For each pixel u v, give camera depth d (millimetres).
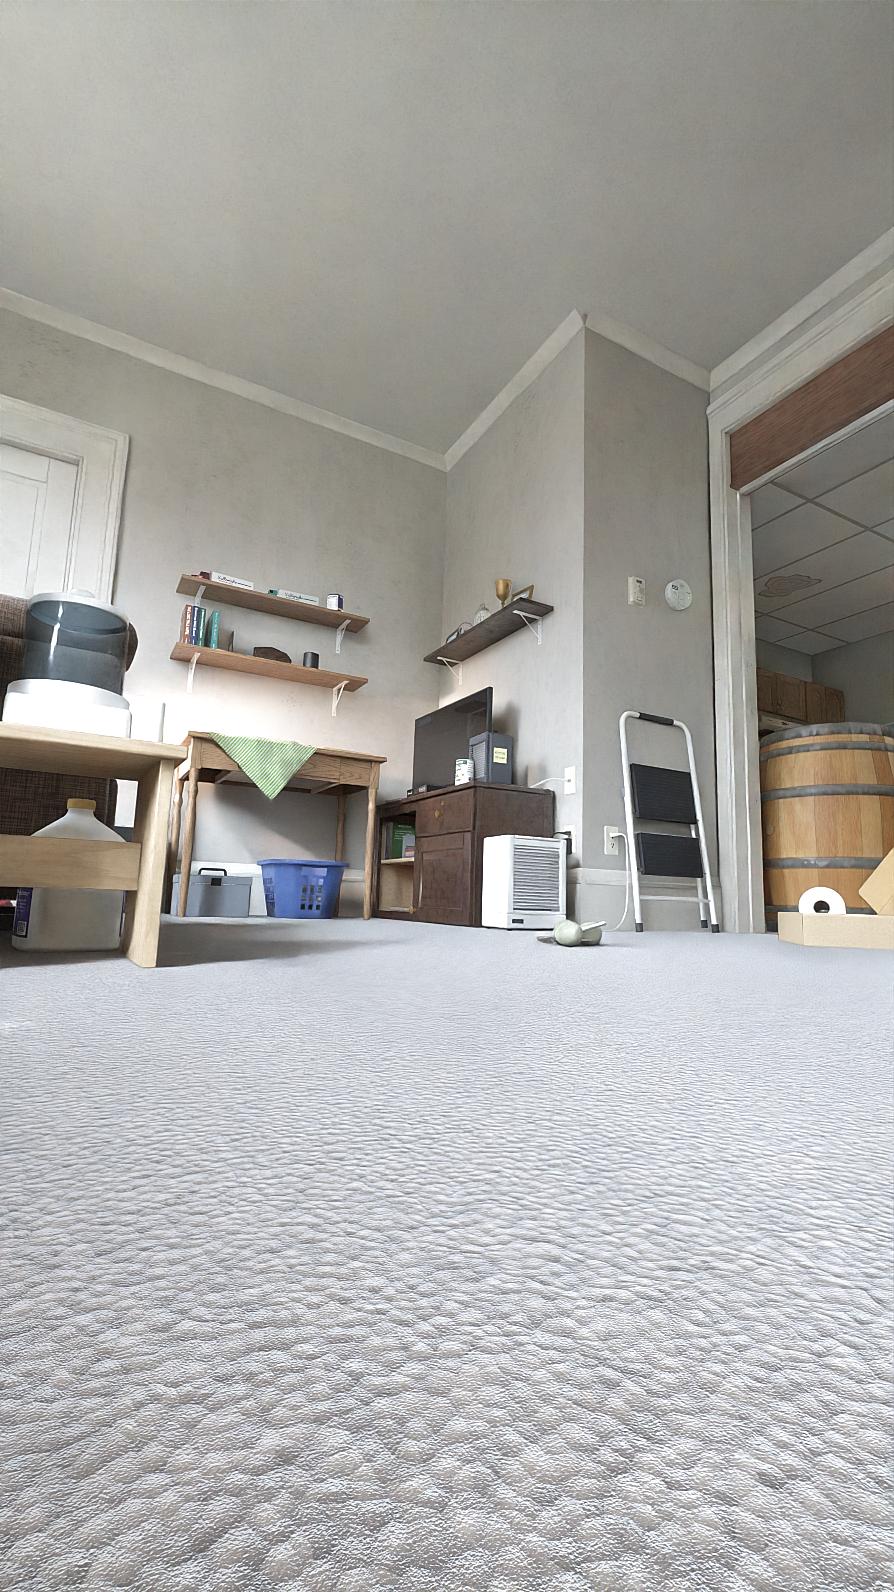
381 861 3535
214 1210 224
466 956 1271
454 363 3402
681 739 3085
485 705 3129
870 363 2760
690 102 2267
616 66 2176
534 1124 321
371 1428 134
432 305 3074
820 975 1120
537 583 3203
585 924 1713
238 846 3328
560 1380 150
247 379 3552
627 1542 112
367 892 3101
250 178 2553
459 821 2781
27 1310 168
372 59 2178
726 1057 480
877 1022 655
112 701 985
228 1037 493
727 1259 203
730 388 3348
